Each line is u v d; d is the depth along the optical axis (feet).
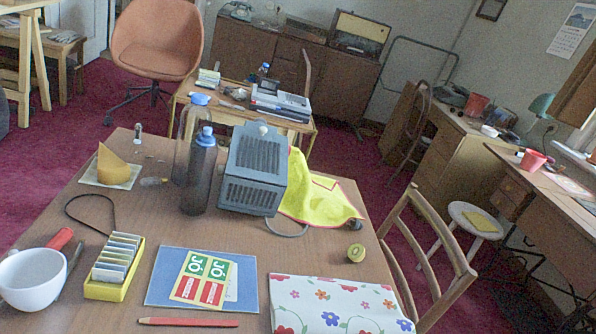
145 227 2.509
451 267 7.449
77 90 9.050
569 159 7.237
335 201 3.483
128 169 2.779
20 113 7.085
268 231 2.865
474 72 10.923
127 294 2.030
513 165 6.307
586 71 6.432
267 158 2.861
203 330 1.980
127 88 10.255
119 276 1.949
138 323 1.904
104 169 2.661
